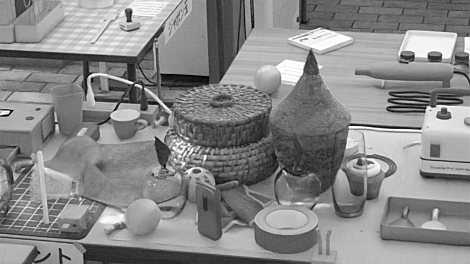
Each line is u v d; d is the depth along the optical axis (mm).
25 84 4977
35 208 2459
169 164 2543
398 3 5767
